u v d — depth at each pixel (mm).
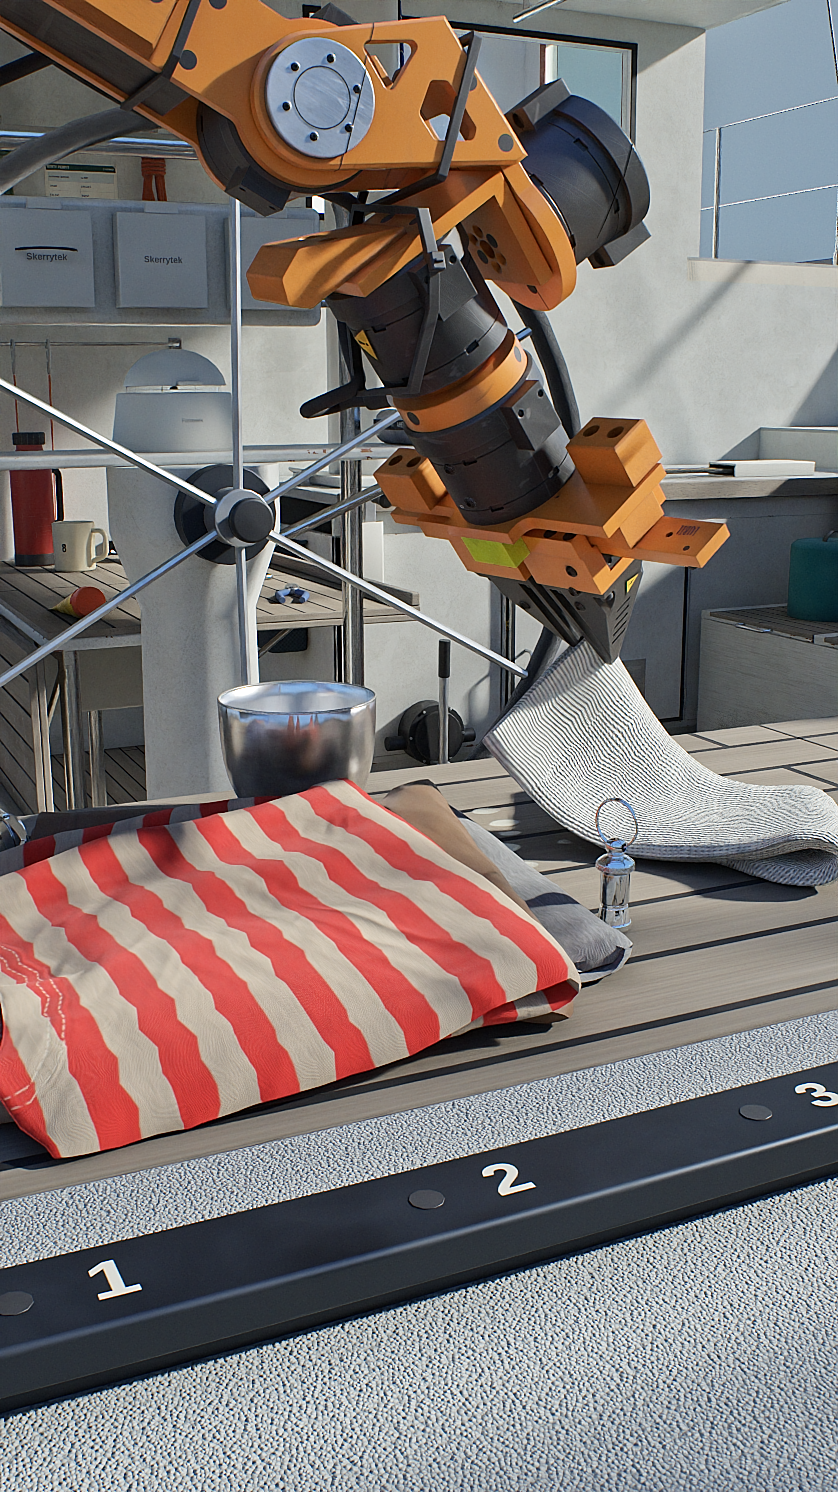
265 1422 301
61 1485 282
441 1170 363
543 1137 379
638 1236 368
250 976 474
